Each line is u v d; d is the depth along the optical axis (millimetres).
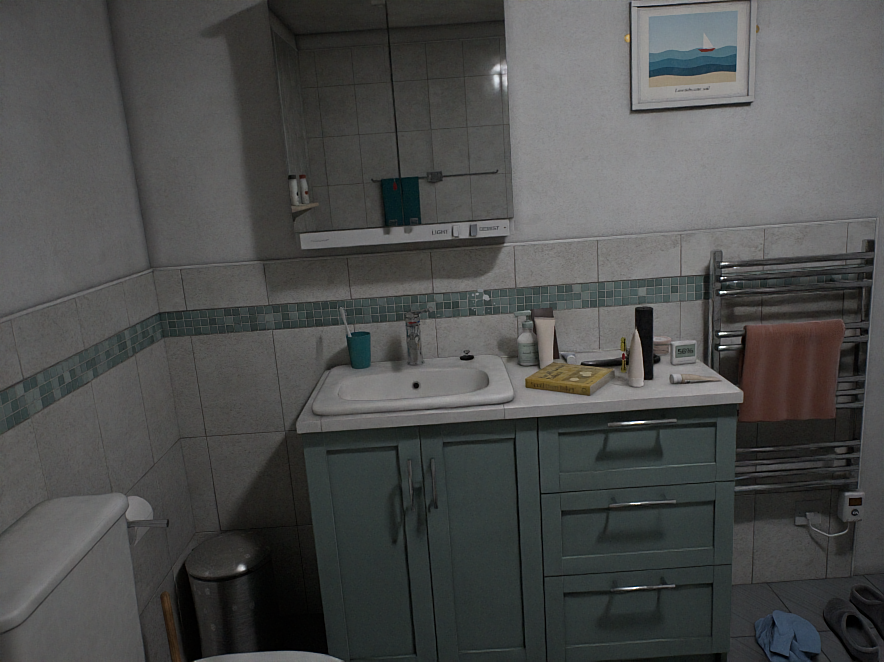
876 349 2172
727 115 2007
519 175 2038
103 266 1796
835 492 2270
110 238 1845
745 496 2269
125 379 1854
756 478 2255
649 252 2084
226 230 2062
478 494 1776
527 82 1979
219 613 1991
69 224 1645
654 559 1815
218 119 1991
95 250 1760
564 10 1938
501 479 1767
